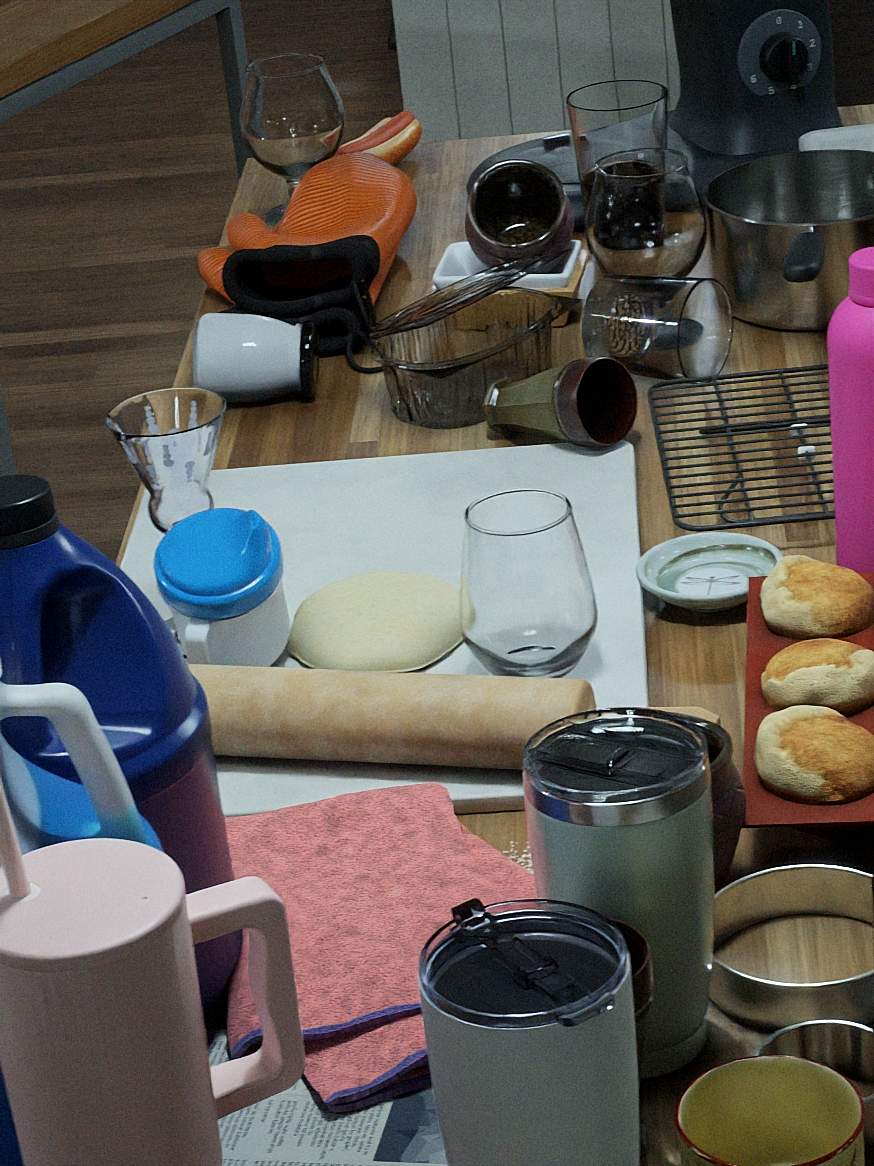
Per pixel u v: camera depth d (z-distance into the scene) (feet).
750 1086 4.250
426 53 13.171
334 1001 4.683
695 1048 4.547
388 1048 4.592
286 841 5.074
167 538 5.714
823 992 4.572
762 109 8.374
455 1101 3.851
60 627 4.516
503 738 5.303
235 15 10.971
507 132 13.326
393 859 5.025
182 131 20.069
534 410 6.741
